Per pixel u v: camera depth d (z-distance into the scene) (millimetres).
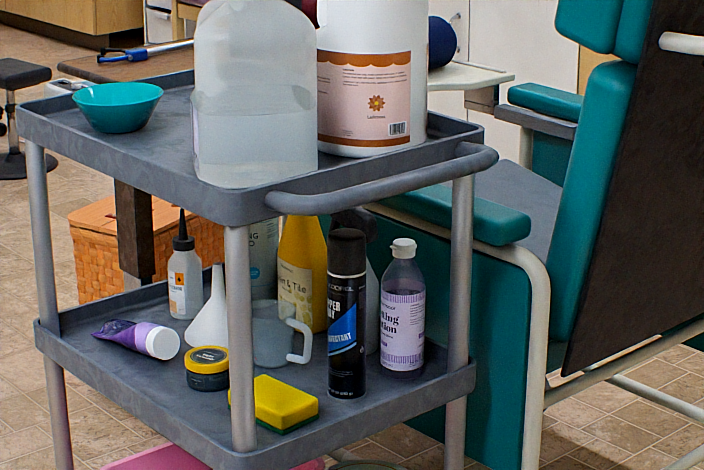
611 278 1923
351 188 1536
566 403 2883
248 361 1617
